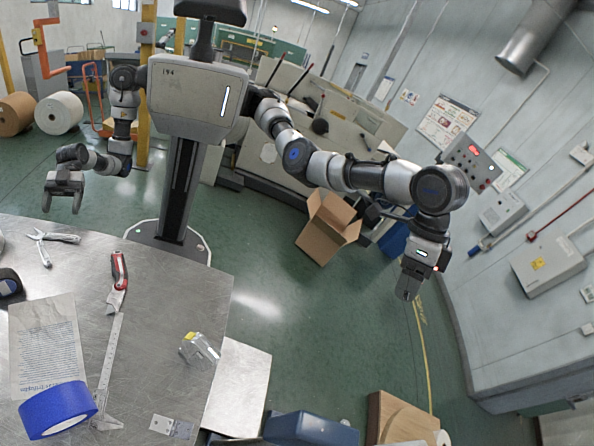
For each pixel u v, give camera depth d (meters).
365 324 1.379
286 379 1.265
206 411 1.154
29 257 0.585
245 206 1.882
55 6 0.958
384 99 2.054
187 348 0.435
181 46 1.550
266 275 1.566
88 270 0.560
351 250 1.706
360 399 1.157
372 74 2.138
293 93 1.353
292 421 0.428
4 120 2.478
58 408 0.328
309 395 1.212
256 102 0.455
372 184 0.221
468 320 1.073
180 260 0.565
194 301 0.520
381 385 1.172
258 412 1.130
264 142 1.581
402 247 1.497
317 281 1.546
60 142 2.457
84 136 2.501
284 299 1.484
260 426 1.172
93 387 0.456
